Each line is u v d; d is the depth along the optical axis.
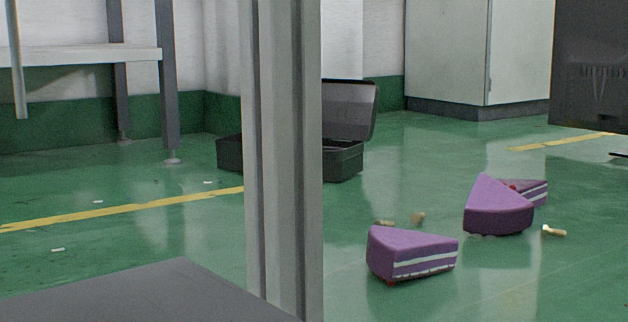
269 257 0.476
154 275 0.364
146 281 0.356
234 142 1.720
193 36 2.278
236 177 1.696
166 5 1.757
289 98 0.453
